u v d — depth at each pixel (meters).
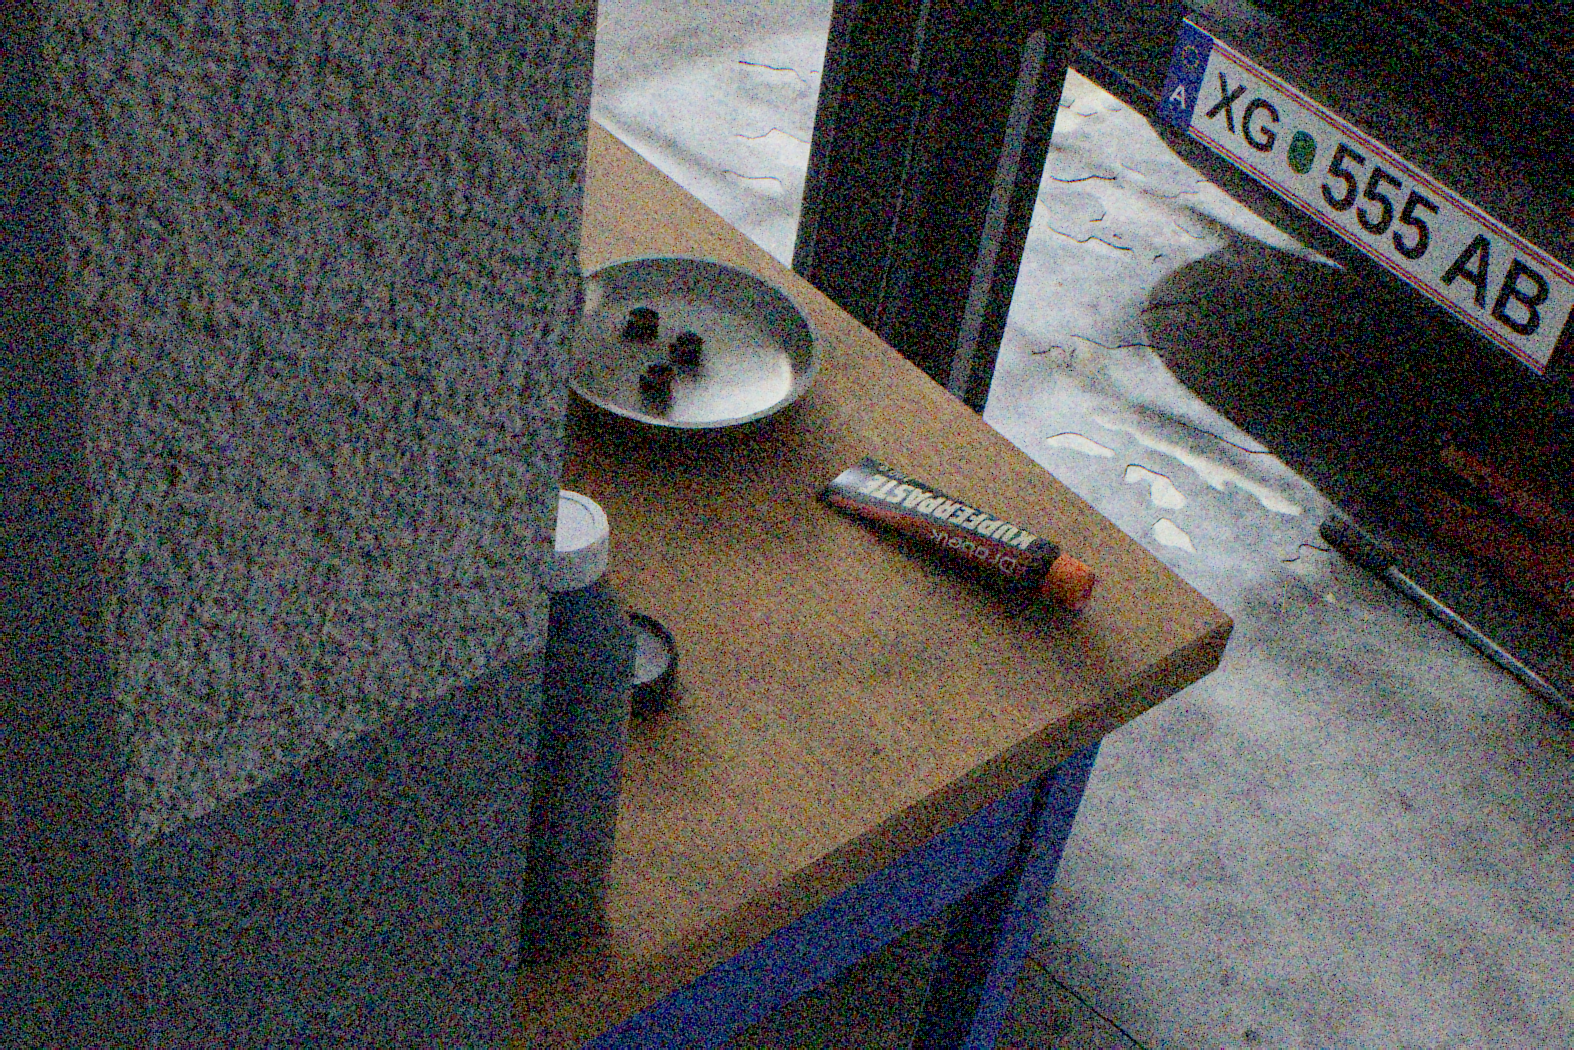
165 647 0.646
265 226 0.564
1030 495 1.312
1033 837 1.368
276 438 0.617
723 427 1.286
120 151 0.522
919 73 1.815
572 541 0.922
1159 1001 2.228
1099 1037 2.199
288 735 0.708
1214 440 2.744
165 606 0.635
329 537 0.658
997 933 1.440
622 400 1.331
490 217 0.610
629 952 1.102
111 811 0.582
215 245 0.558
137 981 0.637
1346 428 2.773
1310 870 2.338
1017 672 1.226
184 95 0.522
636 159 1.495
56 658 0.532
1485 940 2.293
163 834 0.702
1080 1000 2.228
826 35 3.246
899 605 1.252
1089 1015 2.214
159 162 0.531
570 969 1.094
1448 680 2.514
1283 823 2.375
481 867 0.827
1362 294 2.941
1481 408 2.604
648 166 1.490
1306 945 2.278
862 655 1.228
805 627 1.239
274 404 0.608
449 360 0.638
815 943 1.289
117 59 0.504
